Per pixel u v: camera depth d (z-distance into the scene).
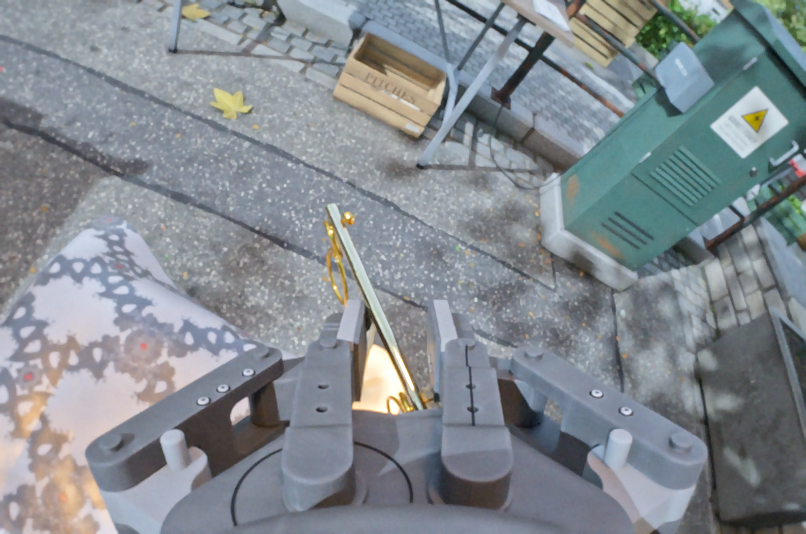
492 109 2.176
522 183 2.110
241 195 1.353
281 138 1.539
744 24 1.194
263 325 1.197
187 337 0.364
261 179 1.416
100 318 0.335
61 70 1.235
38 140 1.099
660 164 1.502
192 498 0.073
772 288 2.204
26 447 0.267
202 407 0.098
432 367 0.149
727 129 1.327
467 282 1.622
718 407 1.874
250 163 1.426
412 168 1.781
